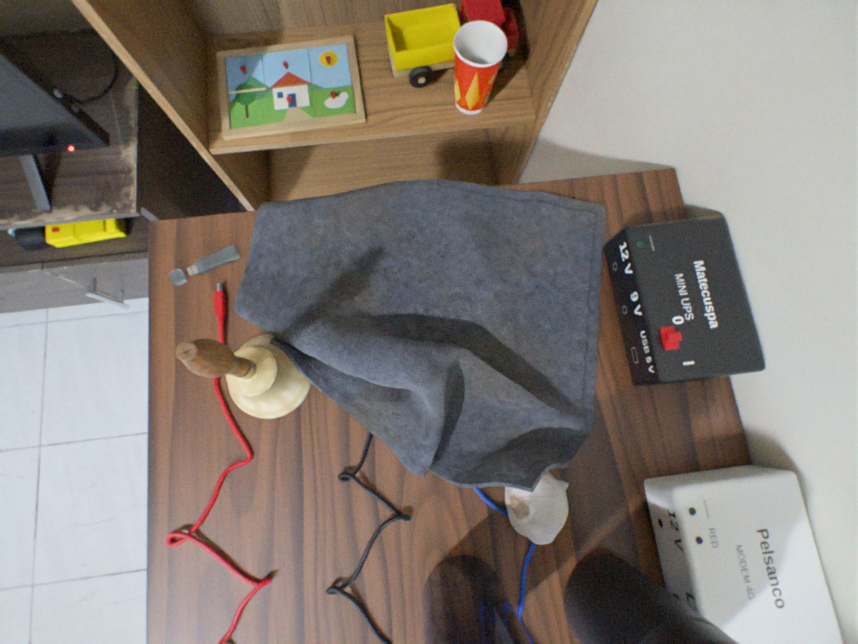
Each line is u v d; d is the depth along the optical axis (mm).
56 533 1074
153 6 676
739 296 393
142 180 750
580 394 422
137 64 612
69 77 768
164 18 707
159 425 411
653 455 416
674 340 373
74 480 1100
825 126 316
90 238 887
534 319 435
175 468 404
